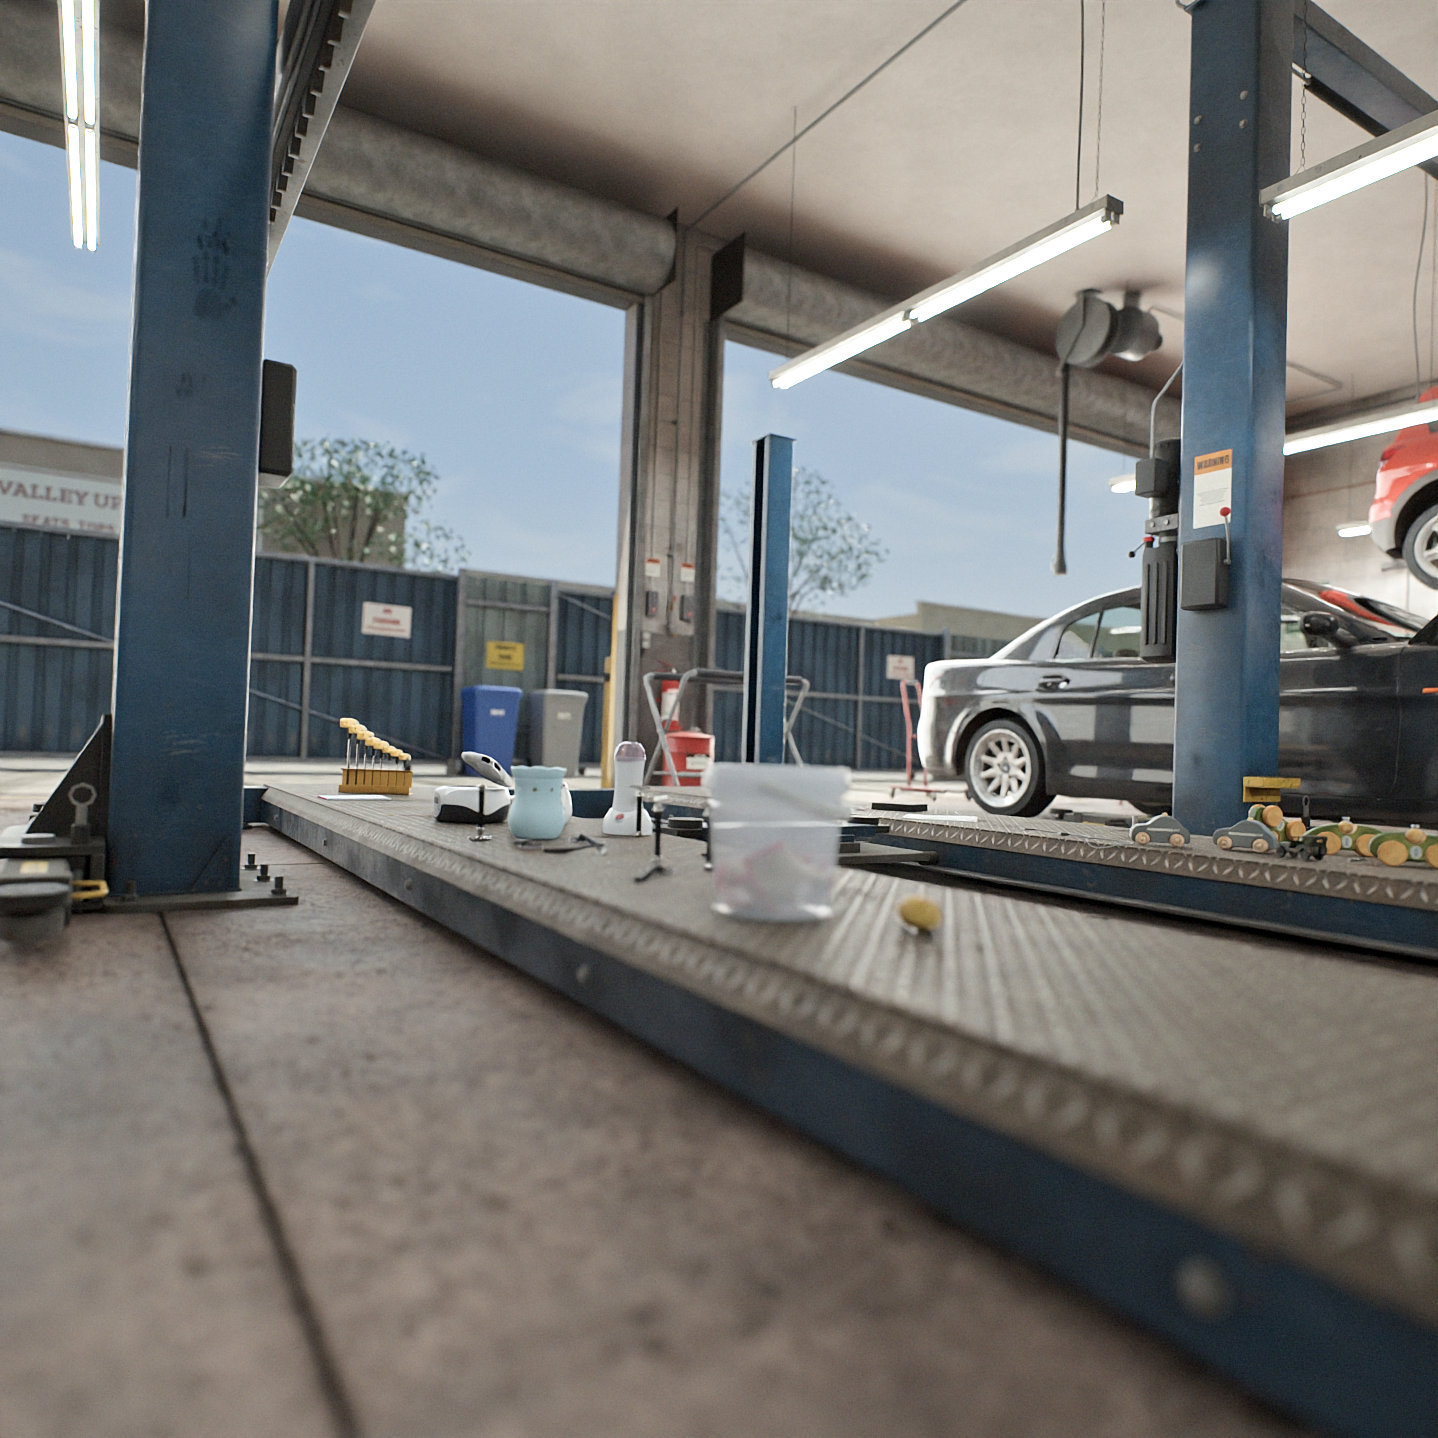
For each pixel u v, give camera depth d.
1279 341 4.116
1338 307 8.609
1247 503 4.004
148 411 2.231
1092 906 2.660
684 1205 0.860
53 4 5.174
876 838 3.360
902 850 3.070
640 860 1.918
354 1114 1.040
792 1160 0.961
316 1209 0.830
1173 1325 0.627
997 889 2.931
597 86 6.028
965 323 9.182
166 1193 0.850
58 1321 0.663
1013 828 3.071
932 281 8.384
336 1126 1.007
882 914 1.383
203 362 2.289
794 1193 0.890
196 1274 0.726
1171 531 4.371
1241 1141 0.623
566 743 10.132
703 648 7.626
